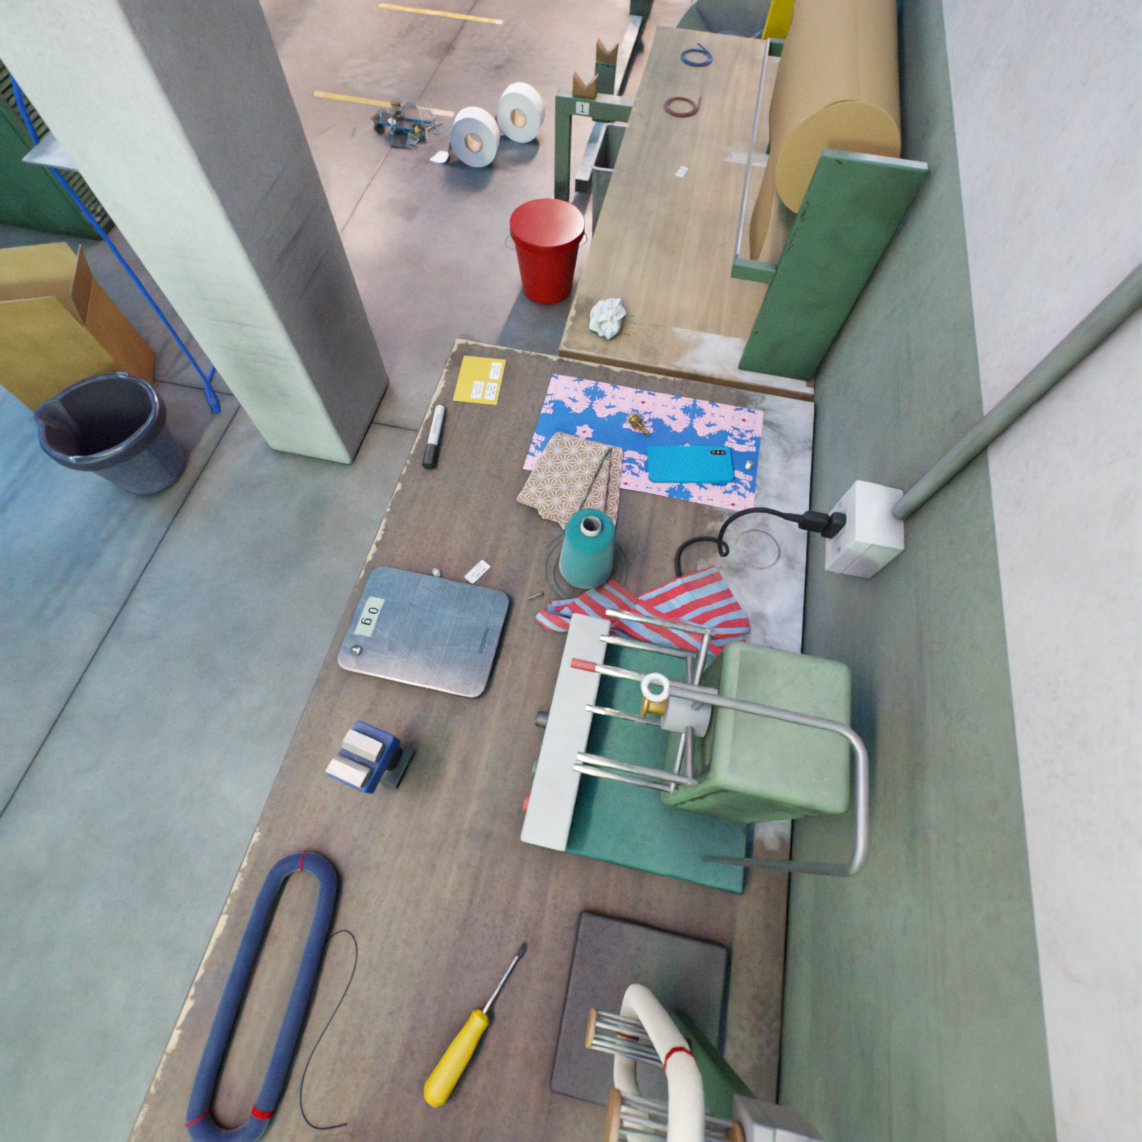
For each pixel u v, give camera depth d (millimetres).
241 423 2144
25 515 1966
